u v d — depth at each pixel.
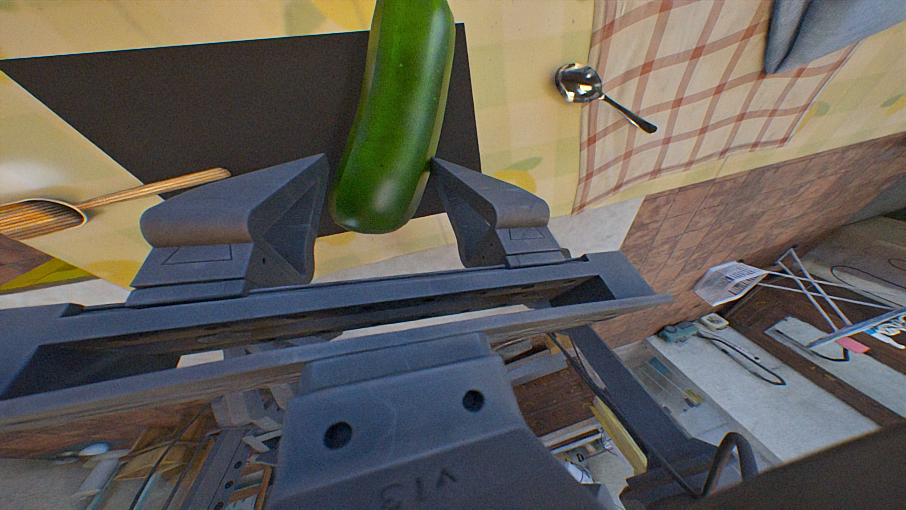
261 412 0.176
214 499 0.300
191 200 0.063
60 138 0.148
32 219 0.169
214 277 0.056
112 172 0.165
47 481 1.653
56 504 1.649
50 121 0.142
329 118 0.176
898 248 2.275
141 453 1.576
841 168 1.783
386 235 0.258
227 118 0.161
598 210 0.509
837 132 0.336
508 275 0.073
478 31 0.164
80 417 0.051
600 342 0.395
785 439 2.482
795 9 0.196
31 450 1.565
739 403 2.773
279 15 0.137
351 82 0.165
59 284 0.333
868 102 0.311
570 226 0.521
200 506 0.290
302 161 0.103
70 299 0.347
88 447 1.673
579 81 0.201
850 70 0.269
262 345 0.170
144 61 0.136
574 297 0.092
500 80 0.188
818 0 0.189
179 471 2.178
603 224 0.545
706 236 1.952
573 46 0.185
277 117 0.168
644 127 0.246
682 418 4.184
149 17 0.127
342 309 0.061
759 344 3.183
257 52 0.145
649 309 2.773
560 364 2.507
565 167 0.258
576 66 0.188
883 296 2.466
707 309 3.383
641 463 1.397
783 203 1.912
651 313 2.885
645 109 0.236
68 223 0.173
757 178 1.598
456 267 0.515
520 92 0.197
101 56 0.131
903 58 0.277
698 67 0.221
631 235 1.668
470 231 0.116
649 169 0.291
